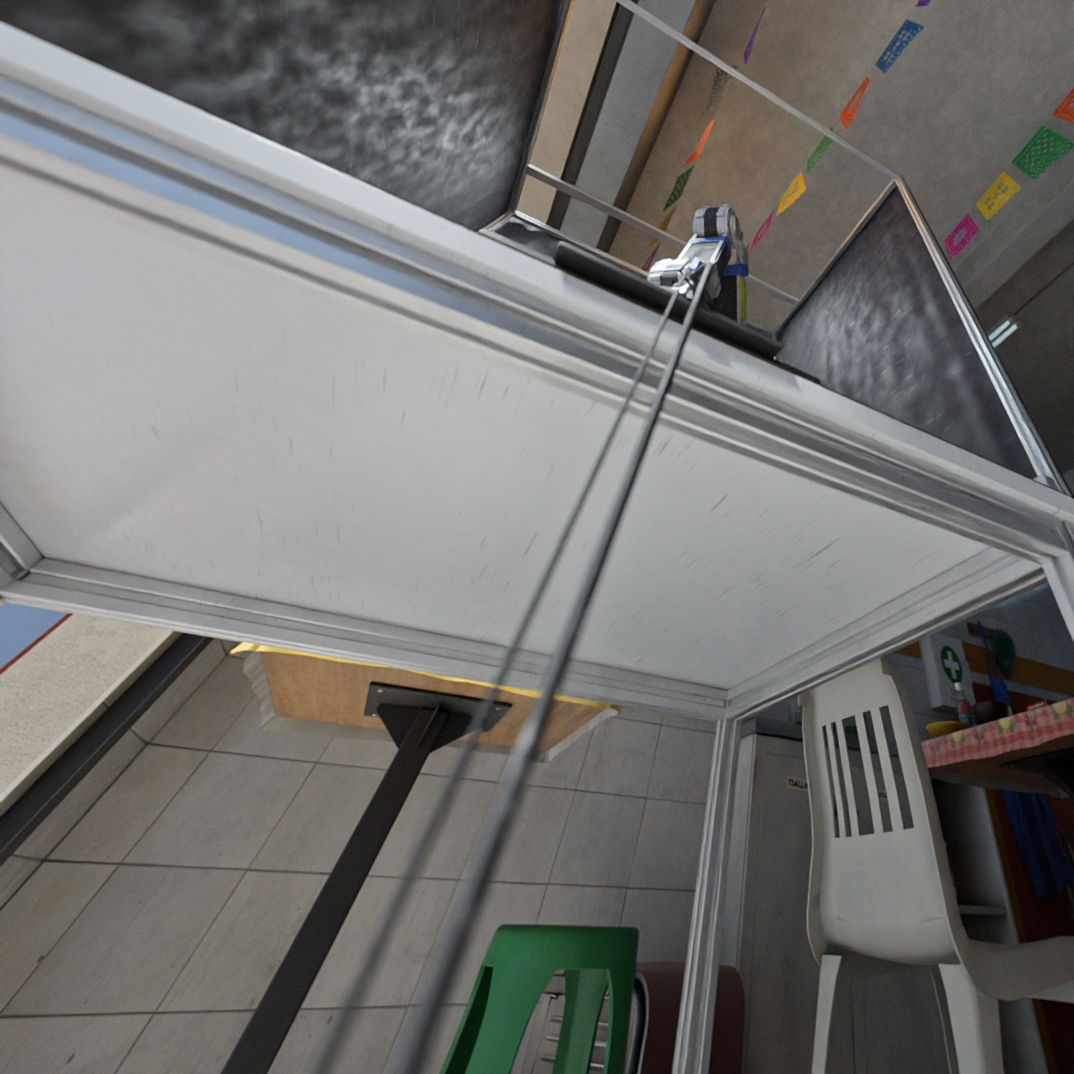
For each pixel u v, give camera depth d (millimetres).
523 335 288
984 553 514
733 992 1227
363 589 604
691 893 1620
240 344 346
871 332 1111
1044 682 3108
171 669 1140
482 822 1496
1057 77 2370
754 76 2389
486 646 712
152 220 242
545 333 298
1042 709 1036
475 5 867
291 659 804
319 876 1286
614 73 1967
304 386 373
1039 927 2087
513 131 1265
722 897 654
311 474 447
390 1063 1158
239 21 515
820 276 1634
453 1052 736
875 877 833
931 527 490
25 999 1010
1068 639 3527
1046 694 3045
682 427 334
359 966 1225
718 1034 1148
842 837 922
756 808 1607
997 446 623
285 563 563
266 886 1237
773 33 2272
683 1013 581
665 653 732
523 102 1233
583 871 1531
